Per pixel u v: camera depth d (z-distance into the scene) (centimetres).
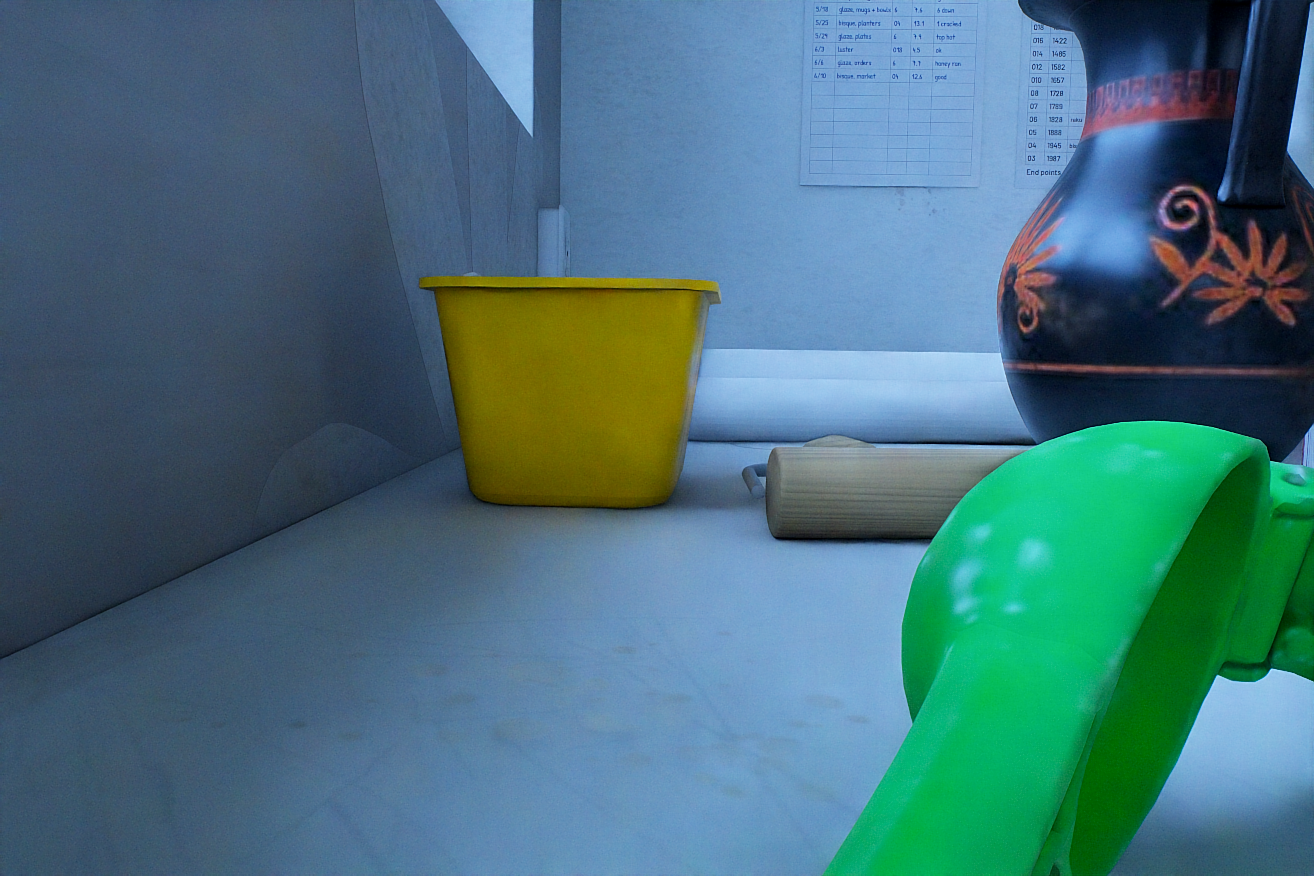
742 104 126.0
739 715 19.9
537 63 105.9
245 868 13.9
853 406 76.3
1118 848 14.0
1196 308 44.4
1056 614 11.1
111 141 27.3
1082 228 47.5
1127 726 15.4
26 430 23.9
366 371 49.9
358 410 48.7
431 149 61.7
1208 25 46.6
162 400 30.2
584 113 126.5
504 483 44.5
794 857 14.4
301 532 38.2
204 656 23.1
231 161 34.6
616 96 126.2
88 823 15.1
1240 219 44.4
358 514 42.4
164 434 30.4
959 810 8.8
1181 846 14.9
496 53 103.2
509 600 28.6
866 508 37.3
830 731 19.2
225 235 34.2
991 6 124.3
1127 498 11.3
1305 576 16.3
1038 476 12.3
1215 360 44.7
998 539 12.0
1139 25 47.9
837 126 125.5
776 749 18.3
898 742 18.7
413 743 18.3
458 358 43.6
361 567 32.4
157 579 30.1
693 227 127.4
